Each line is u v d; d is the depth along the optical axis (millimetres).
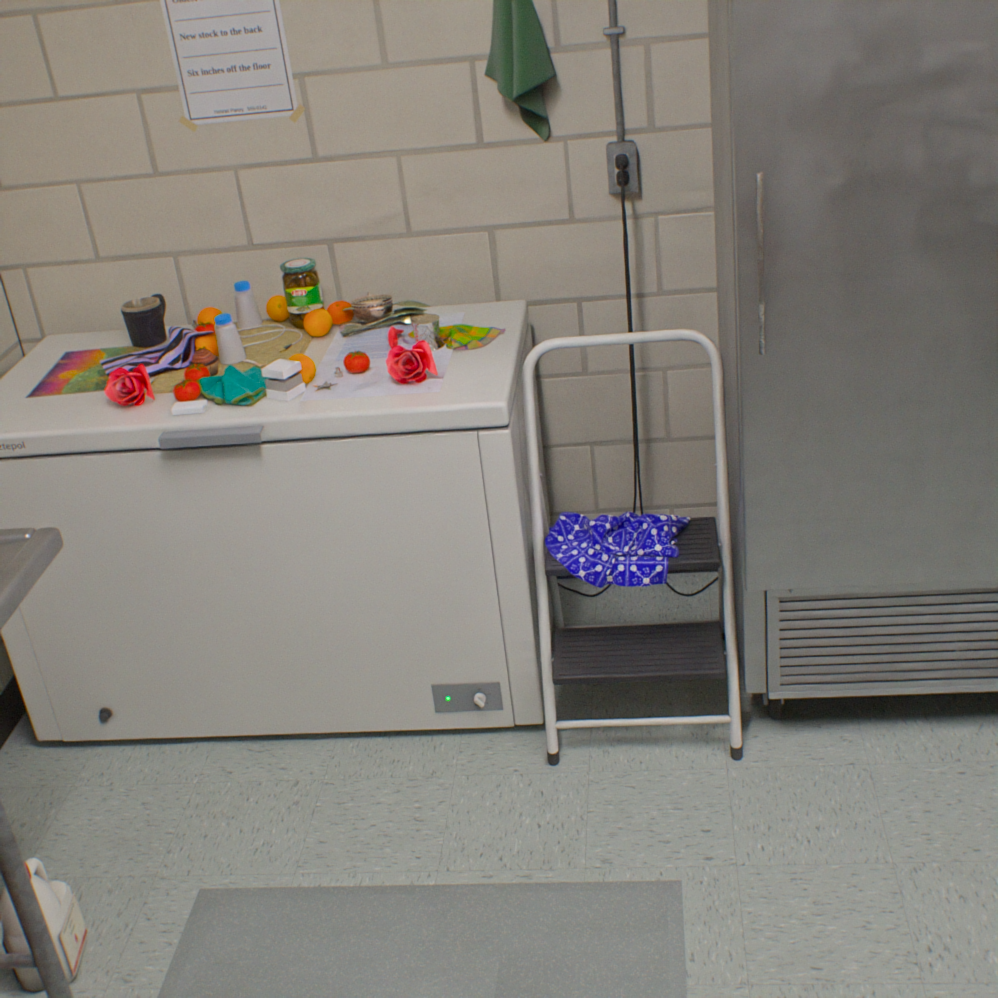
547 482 3608
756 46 2257
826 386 2538
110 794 3101
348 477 2834
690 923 2555
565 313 3375
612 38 3028
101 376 3107
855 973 2406
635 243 3272
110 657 3122
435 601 2965
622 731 3100
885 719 3033
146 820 3003
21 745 3312
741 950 2482
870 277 2430
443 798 2958
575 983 2451
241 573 2976
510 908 2636
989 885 2557
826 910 2546
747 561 2737
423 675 3066
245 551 2947
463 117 3162
